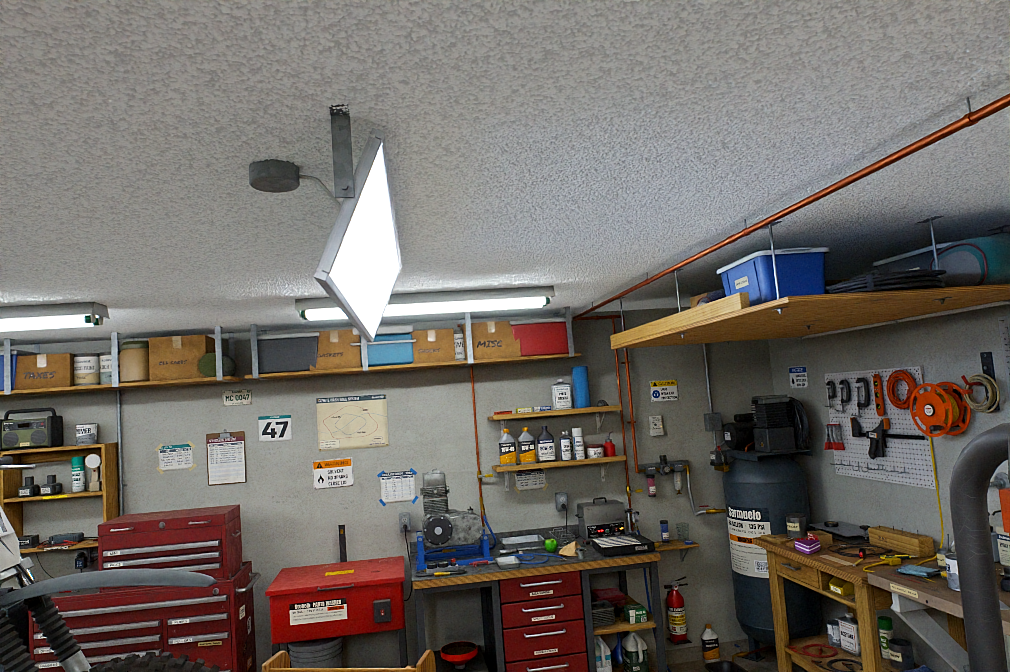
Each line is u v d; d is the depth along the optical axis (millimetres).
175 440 4054
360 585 3570
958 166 1800
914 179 1898
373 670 2318
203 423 4088
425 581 3522
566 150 1470
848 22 1016
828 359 4026
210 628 3524
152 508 3996
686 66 1124
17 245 1875
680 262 2723
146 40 922
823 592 3347
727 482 4233
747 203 2029
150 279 2451
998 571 2727
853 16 998
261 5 865
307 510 4122
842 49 1100
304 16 899
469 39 991
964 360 3045
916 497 3385
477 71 1085
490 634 4072
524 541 4235
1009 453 406
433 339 4017
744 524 4103
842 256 3073
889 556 3198
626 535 4029
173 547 3525
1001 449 415
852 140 1534
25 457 3908
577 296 3724
